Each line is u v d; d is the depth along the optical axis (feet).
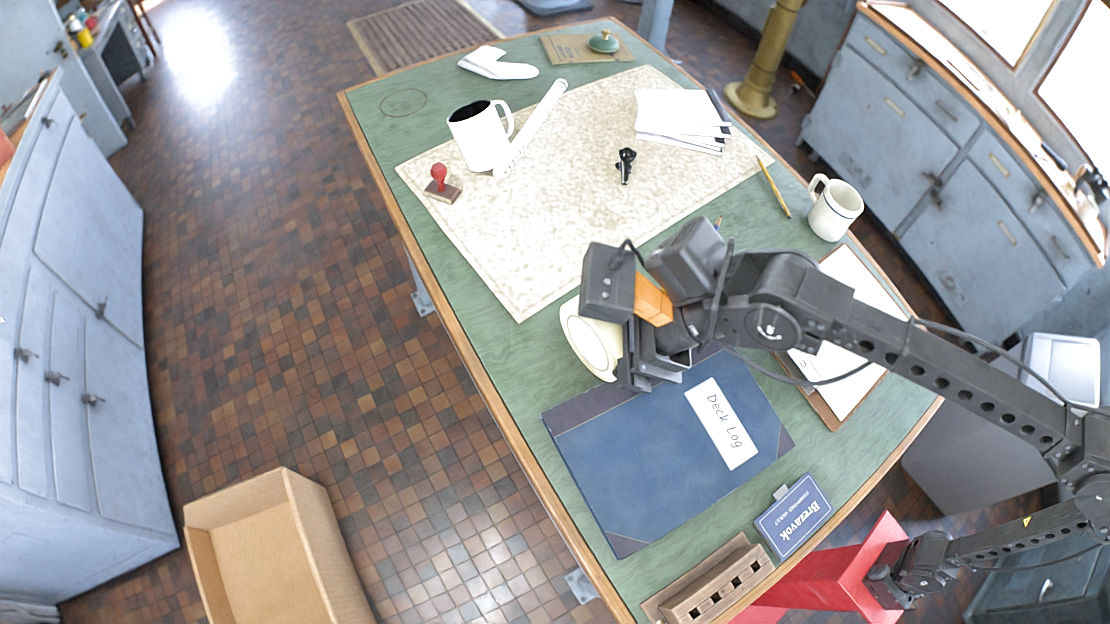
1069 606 2.258
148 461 3.879
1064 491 4.084
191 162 6.545
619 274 1.462
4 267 2.170
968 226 4.845
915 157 5.224
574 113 2.936
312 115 7.030
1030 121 4.092
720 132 2.725
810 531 1.797
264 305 5.354
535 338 2.206
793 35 8.008
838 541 4.406
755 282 1.411
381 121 2.858
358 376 5.029
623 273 1.467
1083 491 0.706
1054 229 3.515
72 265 3.401
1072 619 2.181
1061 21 2.727
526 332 2.217
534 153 2.736
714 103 2.802
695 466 1.897
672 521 1.790
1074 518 0.858
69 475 2.455
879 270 2.546
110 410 3.495
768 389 2.148
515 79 3.110
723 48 8.678
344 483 4.492
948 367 1.006
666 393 2.038
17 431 1.952
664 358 1.732
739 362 2.122
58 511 2.145
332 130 6.837
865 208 6.685
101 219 4.274
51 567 2.487
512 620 4.008
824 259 2.525
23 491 1.810
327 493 4.400
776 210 2.681
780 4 5.839
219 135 6.854
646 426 1.967
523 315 2.242
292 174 6.375
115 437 3.415
